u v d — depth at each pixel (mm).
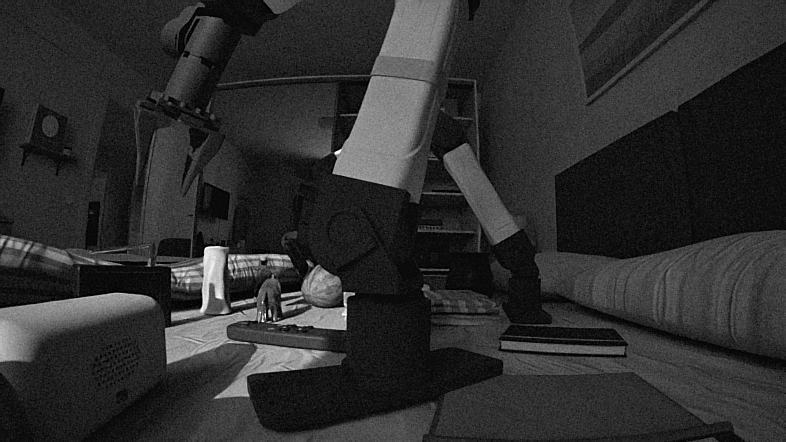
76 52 1645
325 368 237
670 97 783
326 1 1936
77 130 1843
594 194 1167
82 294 239
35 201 1506
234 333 338
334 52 2577
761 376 162
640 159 882
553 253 916
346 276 203
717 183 579
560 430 152
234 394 201
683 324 275
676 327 291
